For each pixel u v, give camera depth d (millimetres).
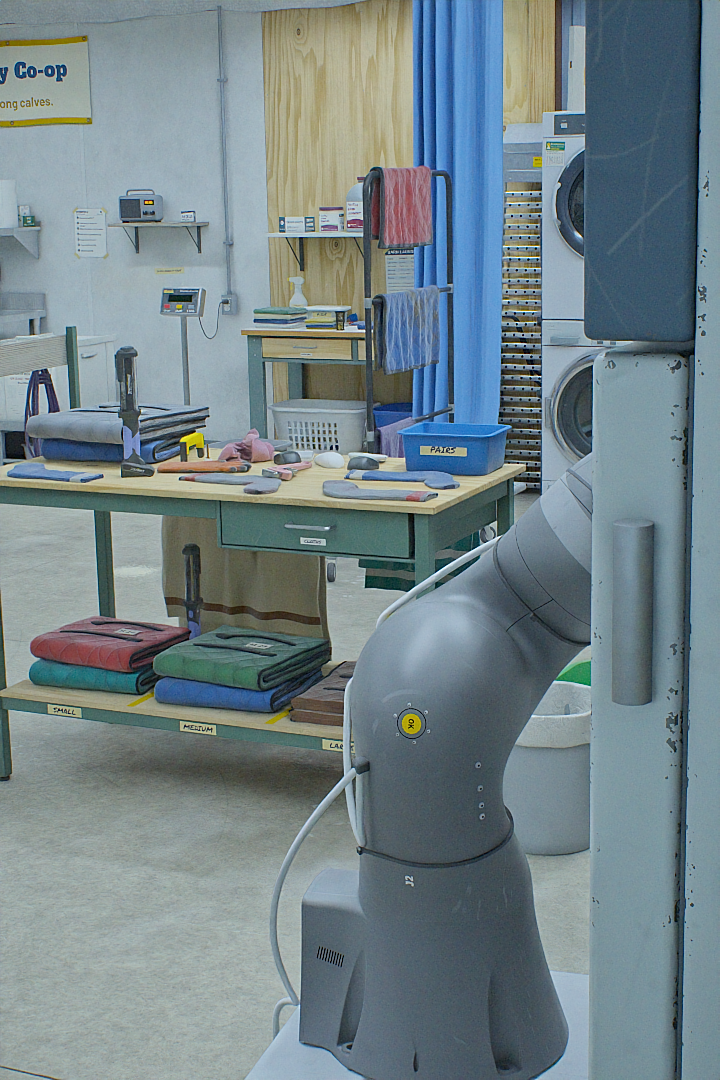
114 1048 3425
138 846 4460
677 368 647
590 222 639
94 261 10411
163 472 4779
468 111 8170
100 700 4791
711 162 616
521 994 1670
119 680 4827
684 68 614
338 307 9606
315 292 9842
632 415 657
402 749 1582
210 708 4698
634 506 663
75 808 4740
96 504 4647
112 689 4844
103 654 4832
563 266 8266
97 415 4979
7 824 4632
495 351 8331
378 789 1612
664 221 627
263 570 5254
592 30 624
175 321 10259
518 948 1672
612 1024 710
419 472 4610
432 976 1646
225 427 10259
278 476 4581
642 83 621
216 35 9786
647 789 684
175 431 5020
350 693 1688
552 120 8151
